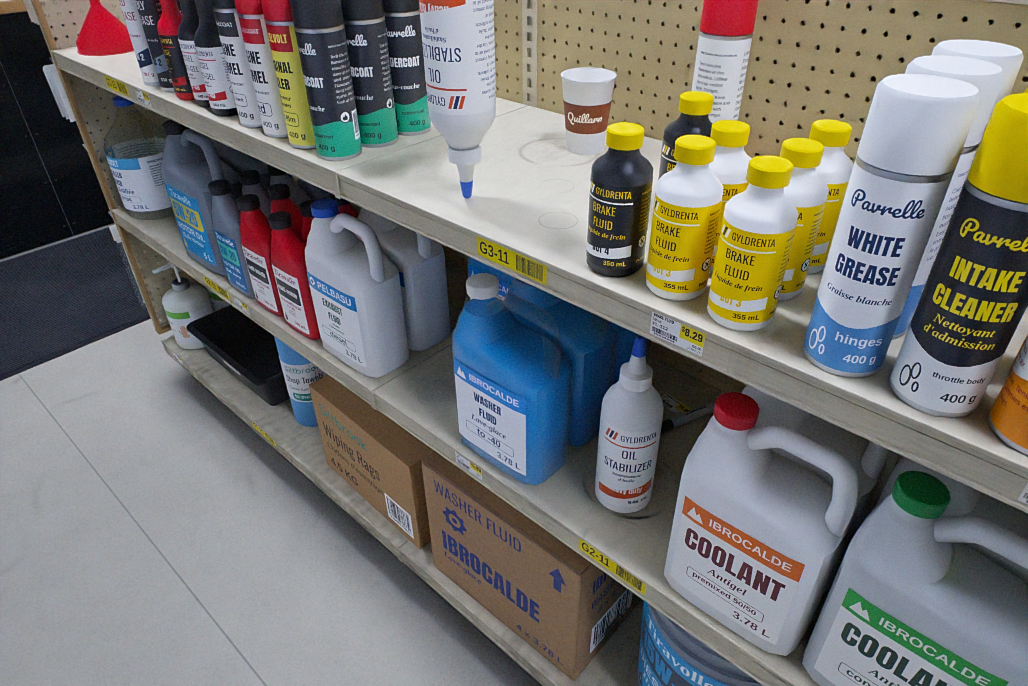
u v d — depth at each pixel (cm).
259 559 164.8
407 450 135.5
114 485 184.7
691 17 96.2
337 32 92.8
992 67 51.7
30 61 270.4
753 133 97.3
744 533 74.1
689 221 63.7
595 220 70.3
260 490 182.7
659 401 89.8
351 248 119.2
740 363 64.2
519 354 94.6
